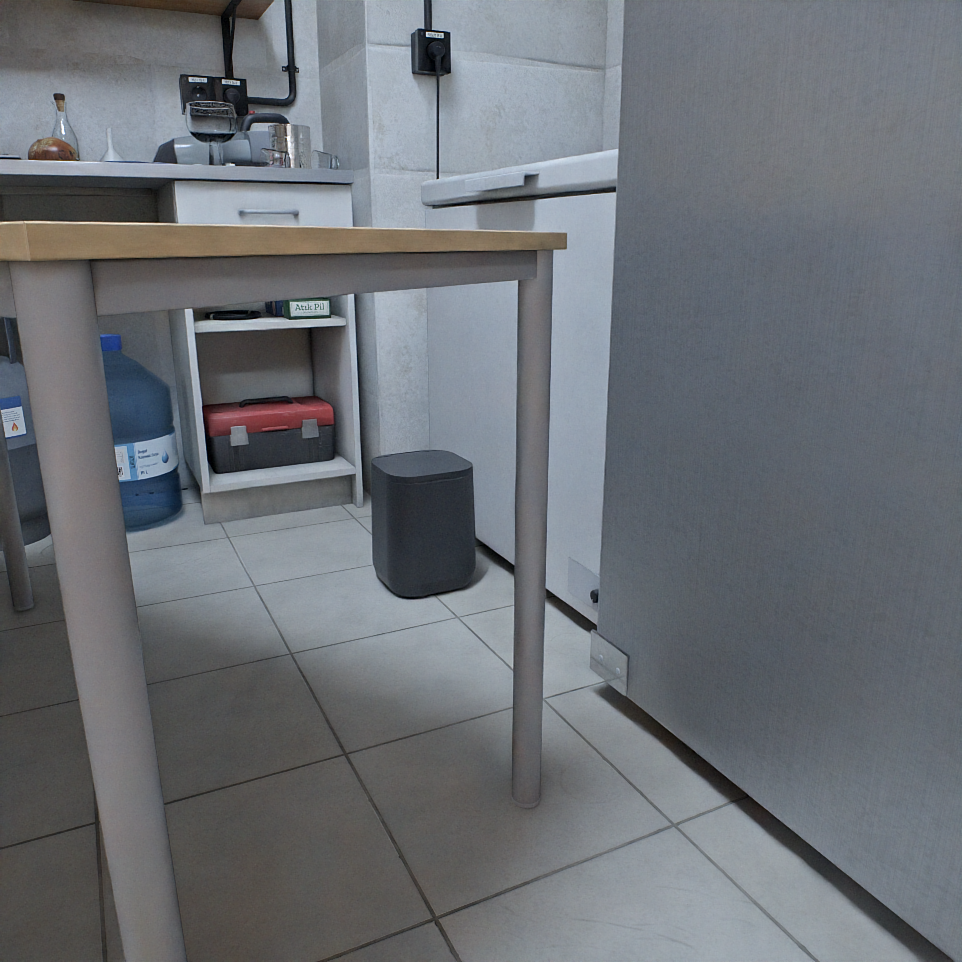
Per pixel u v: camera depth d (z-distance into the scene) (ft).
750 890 2.983
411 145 6.658
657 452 3.537
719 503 3.220
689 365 3.276
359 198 6.858
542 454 2.984
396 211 6.745
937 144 2.224
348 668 4.561
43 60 6.498
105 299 1.396
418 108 6.605
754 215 2.861
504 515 5.693
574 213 4.432
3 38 6.340
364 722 4.046
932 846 2.523
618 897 2.955
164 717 4.080
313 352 8.009
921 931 2.599
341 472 7.146
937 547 2.385
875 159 2.403
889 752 2.630
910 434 2.419
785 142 2.695
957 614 2.353
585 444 4.633
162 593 5.529
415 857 3.152
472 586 5.651
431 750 3.823
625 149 3.463
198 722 4.040
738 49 2.823
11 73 6.423
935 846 2.513
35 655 4.687
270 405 7.250
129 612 1.502
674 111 3.159
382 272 2.051
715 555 3.280
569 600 5.024
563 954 2.715
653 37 3.210
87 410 1.366
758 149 2.804
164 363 7.521
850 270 2.534
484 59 6.749
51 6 6.424
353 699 4.250
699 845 3.212
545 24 6.900
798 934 2.787
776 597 3.004
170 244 1.437
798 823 3.043
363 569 5.943
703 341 3.183
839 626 2.754
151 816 1.613
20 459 6.165
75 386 1.344
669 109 3.183
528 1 6.781
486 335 5.587
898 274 2.386
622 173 3.504
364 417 7.517
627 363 3.650
